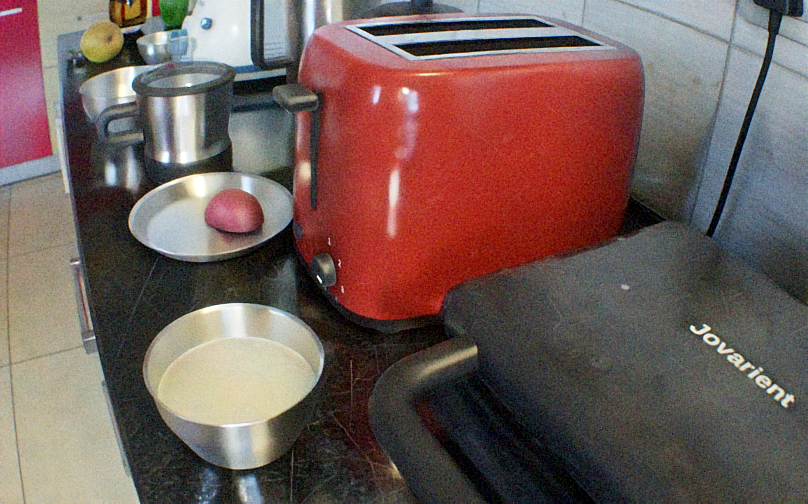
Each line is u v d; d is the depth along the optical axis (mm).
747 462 246
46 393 1527
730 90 554
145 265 539
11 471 1293
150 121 629
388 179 418
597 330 320
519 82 420
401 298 464
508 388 310
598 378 291
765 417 268
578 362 300
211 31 885
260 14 728
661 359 303
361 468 378
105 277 520
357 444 394
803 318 335
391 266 450
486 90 410
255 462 360
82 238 569
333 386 435
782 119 510
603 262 374
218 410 363
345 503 355
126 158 717
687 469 244
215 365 394
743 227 579
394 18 514
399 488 367
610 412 273
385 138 406
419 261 452
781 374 294
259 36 742
